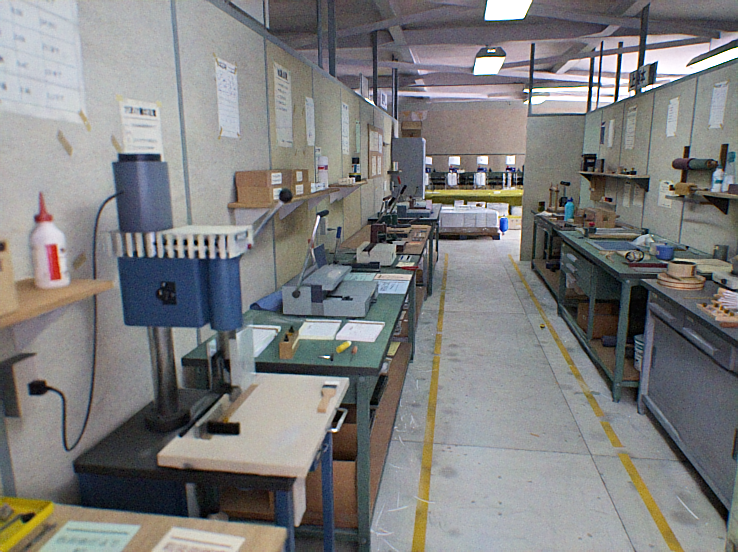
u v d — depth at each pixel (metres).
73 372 1.360
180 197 1.868
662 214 4.619
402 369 3.468
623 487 2.470
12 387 1.134
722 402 2.226
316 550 2.086
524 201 7.849
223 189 2.213
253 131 2.524
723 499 2.185
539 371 3.835
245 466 1.194
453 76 9.939
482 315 5.234
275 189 2.330
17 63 1.160
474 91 12.492
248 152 2.469
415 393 3.489
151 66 1.672
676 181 4.344
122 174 1.296
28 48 1.188
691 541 2.118
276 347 1.989
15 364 1.123
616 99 7.386
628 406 3.280
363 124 5.489
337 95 4.268
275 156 2.840
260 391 1.559
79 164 1.363
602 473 2.582
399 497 2.411
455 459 2.714
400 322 4.475
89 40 1.388
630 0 5.185
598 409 3.243
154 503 1.635
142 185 1.302
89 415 1.424
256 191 2.261
